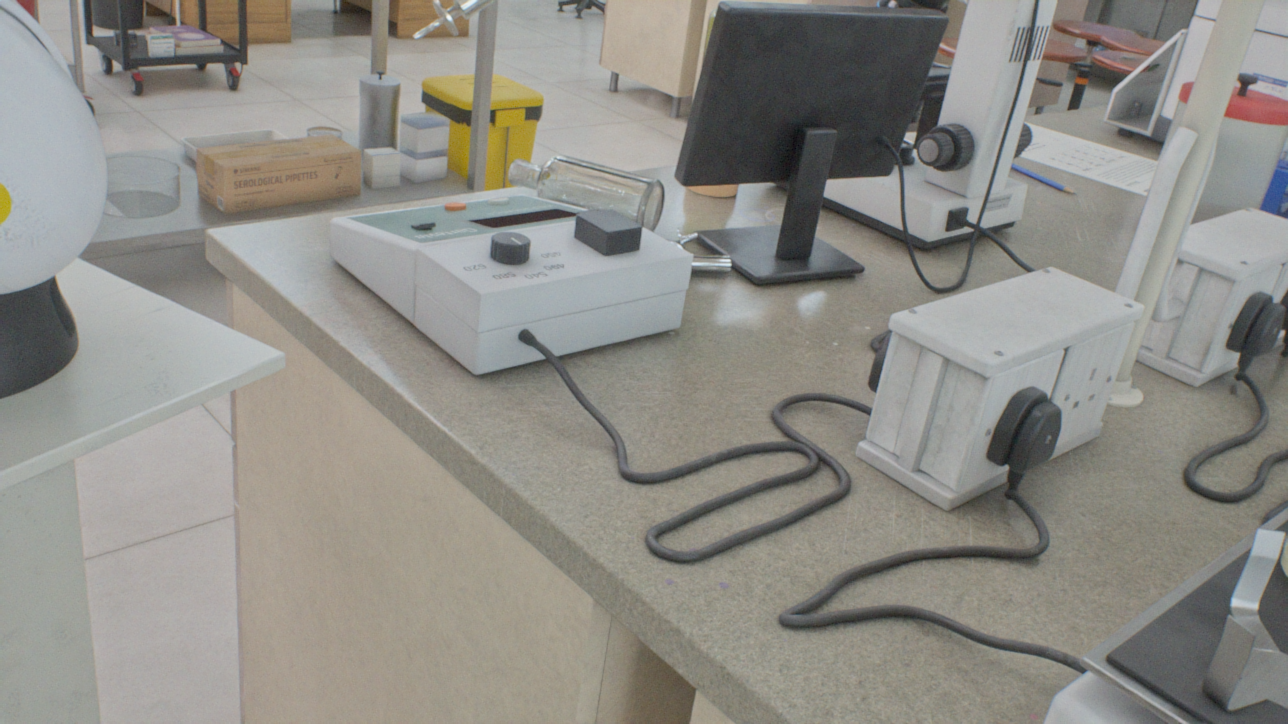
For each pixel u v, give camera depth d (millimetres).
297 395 955
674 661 633
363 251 939
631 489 739
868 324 1028
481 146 3109
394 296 912
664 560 676
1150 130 1798
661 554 675
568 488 730
